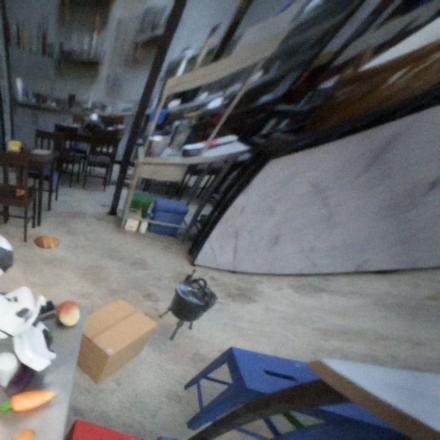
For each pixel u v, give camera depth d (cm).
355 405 104.9
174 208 298.0
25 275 232.7
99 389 150.3
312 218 227.2
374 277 250.4
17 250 265.3
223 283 247.5
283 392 86.3
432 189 221.4
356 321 209.9
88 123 437.1
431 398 72.6
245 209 224.1
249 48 222.9
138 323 150.1
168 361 169.6
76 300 210.9
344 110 200.9
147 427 135.1
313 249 240.9
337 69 403.7
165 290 230.6
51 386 64.7
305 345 189.6
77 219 337.8
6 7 591.5
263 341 190.1
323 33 553.2
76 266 250.3
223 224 233.1
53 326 80.7
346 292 236.4
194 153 250.2
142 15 550.7
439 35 212.8
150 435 131.9
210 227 281.0
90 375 154.1
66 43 569.3
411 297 229.4
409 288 237.4
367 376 75.3
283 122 373.8
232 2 548.0
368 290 237.5
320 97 250.5
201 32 556.8
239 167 433.8
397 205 225.1
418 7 355.3
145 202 307.8
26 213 257.6
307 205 222.2
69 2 567.6
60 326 80.9
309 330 201.4
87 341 141.3
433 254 244.2
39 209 298.0
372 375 75.7
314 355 183.2
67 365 69.8
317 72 401.9
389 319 211.8
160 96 551.7
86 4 563.7
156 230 322.3
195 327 196.6
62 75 599.7
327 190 217.6
